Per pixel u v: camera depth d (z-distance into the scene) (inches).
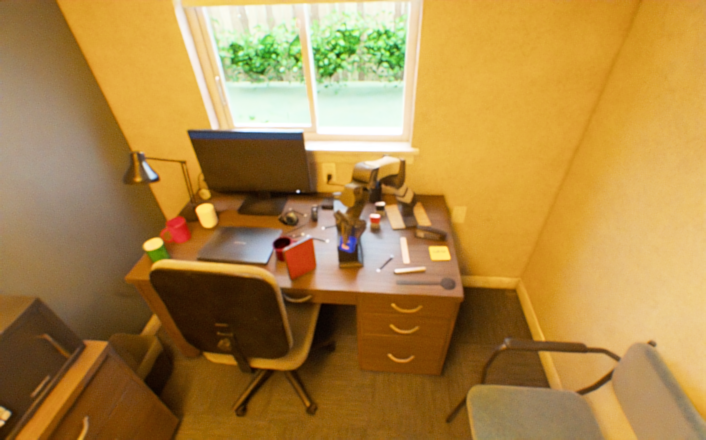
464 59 54.33
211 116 65.88
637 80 47.55
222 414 65.76
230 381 70.80
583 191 59.63
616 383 44.53
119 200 68.68
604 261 53.24
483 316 81.21
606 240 52.94
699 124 37.79
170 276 41.72
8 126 48.18
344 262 55.71
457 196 71.33
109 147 65.74
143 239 75.90
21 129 49.90
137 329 75.08
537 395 49.56
